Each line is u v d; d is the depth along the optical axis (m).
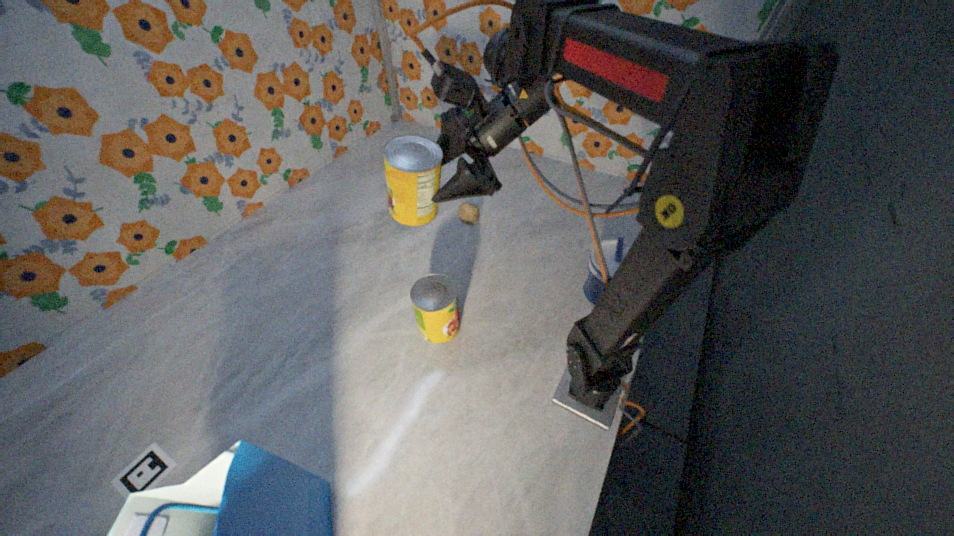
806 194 1.191
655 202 0.244
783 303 1.043
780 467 0.772
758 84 0.181
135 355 0.589
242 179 0.786
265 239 0.775
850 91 1.192
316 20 0.799
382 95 1.063
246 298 0.666
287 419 0.516
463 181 0.448
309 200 0.866
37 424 0.516
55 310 0.592
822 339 0.813
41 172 0.521
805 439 0.736
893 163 0.828
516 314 0.633
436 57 0.943
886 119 0.928
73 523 0.436
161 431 0.507
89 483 0.465
